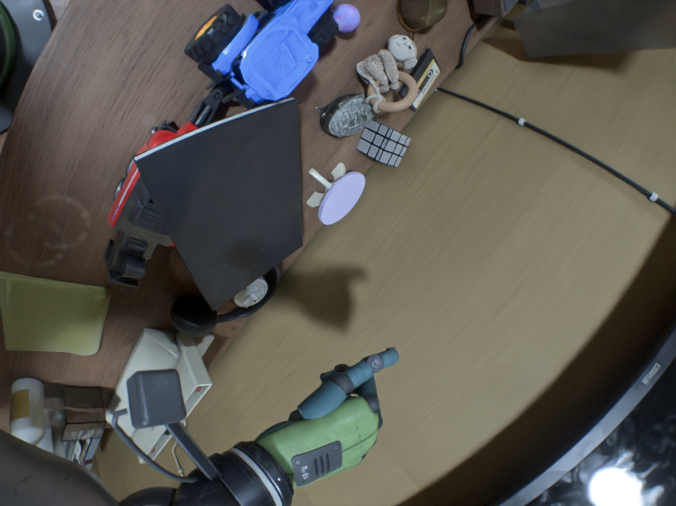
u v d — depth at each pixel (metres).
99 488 0.095
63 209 0.222
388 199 0.472
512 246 0.344
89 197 0.236
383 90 0.334
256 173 0.273
